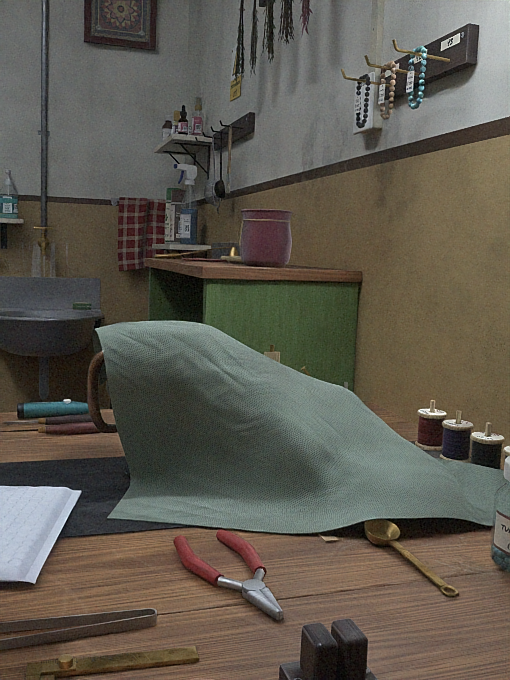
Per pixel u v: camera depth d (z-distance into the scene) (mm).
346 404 730
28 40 2421
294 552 563
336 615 466
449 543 591
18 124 2449
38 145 2479
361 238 1194
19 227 2497
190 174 2239
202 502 658
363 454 687
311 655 365
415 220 1022
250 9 1820
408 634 445
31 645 416
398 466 664
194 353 677
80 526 593
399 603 485
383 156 1116
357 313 1211
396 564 547
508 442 819
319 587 505
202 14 2362
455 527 627
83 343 2363
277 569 531
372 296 1156
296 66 1494
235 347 709
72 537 574
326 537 591
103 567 523
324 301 1182
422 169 1002
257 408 675
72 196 2539
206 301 1118
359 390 1204
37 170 2490
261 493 663
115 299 2639
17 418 955
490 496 683
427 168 989
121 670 395
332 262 1313
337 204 1290
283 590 498
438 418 827
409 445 701
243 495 667
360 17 1194
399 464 668
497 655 424
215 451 679
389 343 1100
